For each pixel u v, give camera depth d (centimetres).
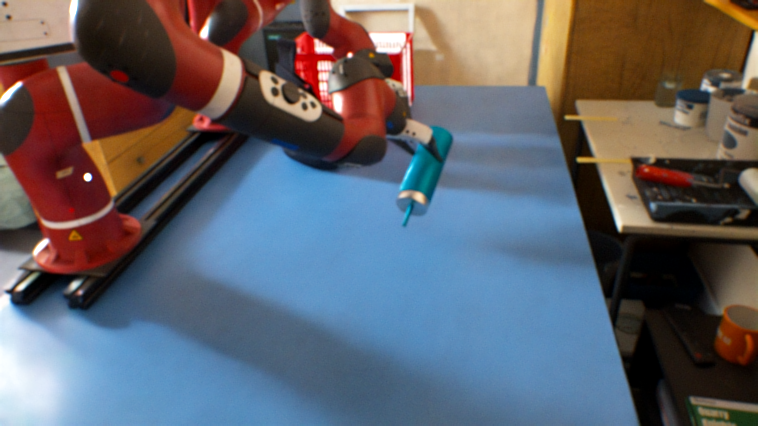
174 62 61.6
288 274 111.5
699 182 125.1
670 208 118.9
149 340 96.7
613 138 161.9
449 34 277.7
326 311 101.1
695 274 201.2
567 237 118.0
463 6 269.6
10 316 104.3
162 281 111.5
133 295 108.0
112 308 104.9
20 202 247.8
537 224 123.0
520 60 277.9
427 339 93.5
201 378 88.5
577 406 80.2
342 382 86.3
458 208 130.8
